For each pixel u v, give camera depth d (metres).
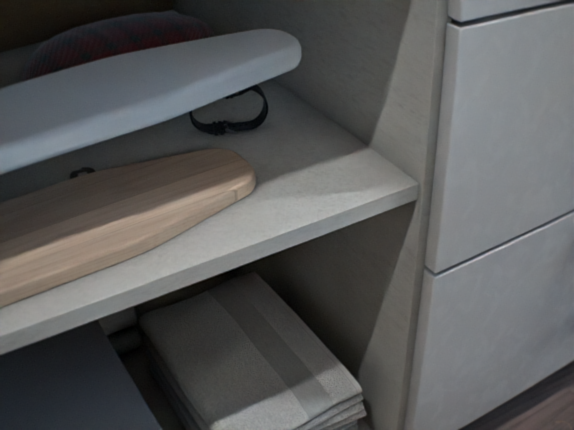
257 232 0.635
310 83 0.811
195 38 0.829
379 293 0.826
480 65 0.624
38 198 0.655
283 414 0.828
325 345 0.998
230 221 0.649
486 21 0.606
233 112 0.815
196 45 0.643
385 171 0.710
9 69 0.938
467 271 0.767
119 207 0.641
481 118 0.659
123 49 0.766
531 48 0.648
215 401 0.842
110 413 0.778
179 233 0.633
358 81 0.728
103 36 0.771
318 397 0.848
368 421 0.956
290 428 0.821
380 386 0.894
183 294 1.181
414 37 0.629
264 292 1.000
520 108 0.681
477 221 0.732
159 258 0.608
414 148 0.683
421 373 0.822
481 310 0.821
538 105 0.694
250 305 0.976
